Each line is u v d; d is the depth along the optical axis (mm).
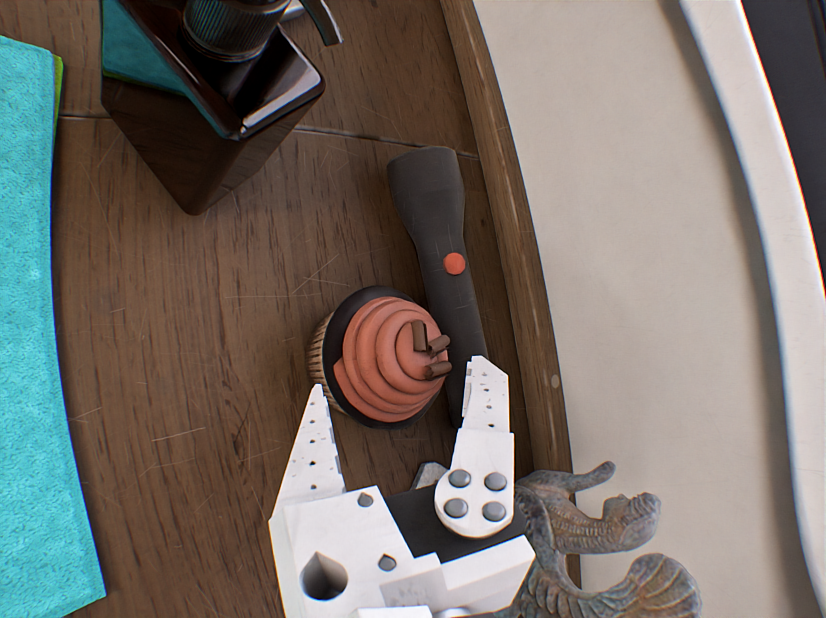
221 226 196
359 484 218
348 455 217
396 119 275
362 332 179
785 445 189
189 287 182
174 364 173
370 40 273
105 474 145
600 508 290
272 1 108
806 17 228
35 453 127
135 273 168
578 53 271
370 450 225
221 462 178
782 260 167
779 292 170
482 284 298
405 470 236
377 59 274
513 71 318
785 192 162
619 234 269
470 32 311
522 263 298
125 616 137
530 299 295
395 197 246
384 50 279
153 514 154
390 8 291
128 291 165
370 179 254
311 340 209
